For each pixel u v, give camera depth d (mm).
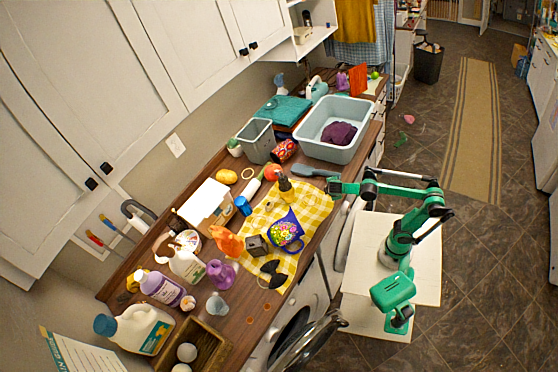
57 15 382
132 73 607
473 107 2542
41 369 296
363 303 1588
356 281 955
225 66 869
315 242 910
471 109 2528
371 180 707
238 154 1310
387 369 1278
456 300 1415
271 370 889
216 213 963
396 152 2396
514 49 2825
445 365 1178
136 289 922
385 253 944
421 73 2986
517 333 1110
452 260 1598
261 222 1024
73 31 433
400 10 2757
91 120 553
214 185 1025
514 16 4076
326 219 961
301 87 1826
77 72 482
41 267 499
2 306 334
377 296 498
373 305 1526
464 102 2633
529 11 3691
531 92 2325
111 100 583
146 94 666
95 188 606
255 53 968
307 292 1084
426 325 1381
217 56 831
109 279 934
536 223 1513
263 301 810
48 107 443
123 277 986
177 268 805
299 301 1031
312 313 1333
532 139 1932
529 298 1212
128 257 991
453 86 2890
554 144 1408
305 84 1786
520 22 4077
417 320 1421
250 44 925
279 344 1361
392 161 2336
